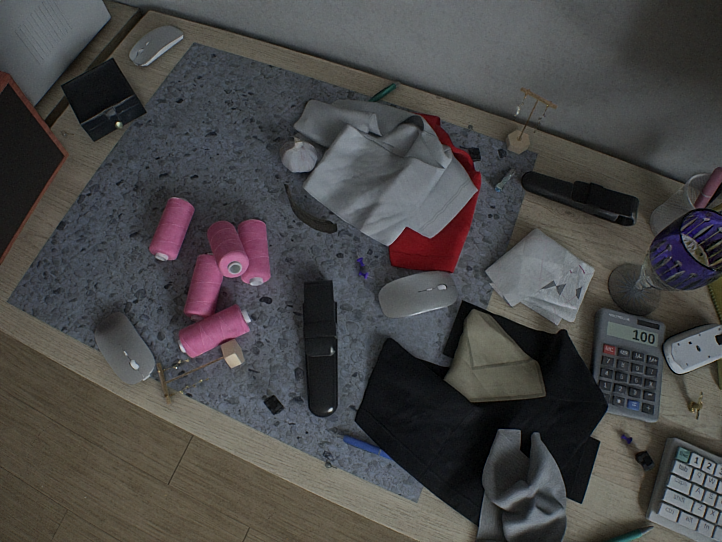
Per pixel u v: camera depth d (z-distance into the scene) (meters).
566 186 0.724
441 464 0.587
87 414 1.318
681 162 0.749
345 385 0.632
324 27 0.819
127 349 0.626
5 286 0.689
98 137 0.783
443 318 0.665
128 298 0.679
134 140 0.786
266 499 1.236
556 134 0.820
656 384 0.613
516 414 0.604
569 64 0.684
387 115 0.752
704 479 0.559
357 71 0.839
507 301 0.667
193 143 0.781
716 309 0.665
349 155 0.737
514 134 0.763
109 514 1.218
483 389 0.625
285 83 0.828
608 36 0.617
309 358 0.630
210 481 1.253
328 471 0.592
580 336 0.655
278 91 0.821
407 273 0.691
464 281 0.686
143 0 0.937
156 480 1.253
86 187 0.752
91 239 0.716
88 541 1.191
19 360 1.377
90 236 0.718
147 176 0.758
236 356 0.613
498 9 0.653
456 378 0.623
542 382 0.616
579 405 0.612
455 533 0.563
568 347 0.624
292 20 0.834
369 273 0.691
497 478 0.570
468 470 0.584
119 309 0.673
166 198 0.742
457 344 0.648
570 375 0.613
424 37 0.753
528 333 0.655
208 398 0.626
